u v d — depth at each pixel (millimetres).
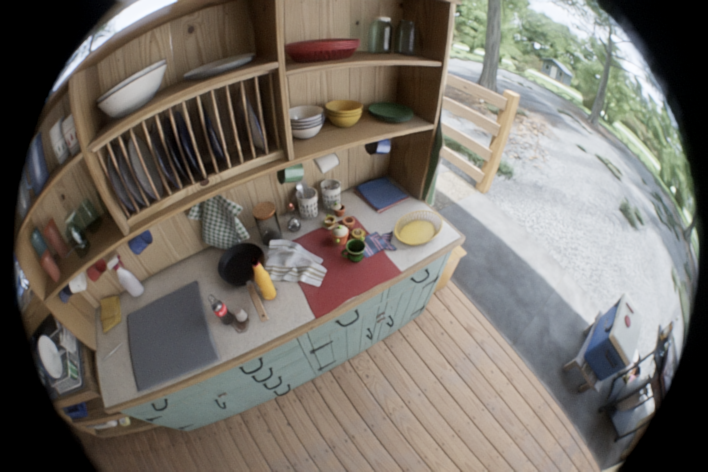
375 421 1432
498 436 1278
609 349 1065
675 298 1638
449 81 2552
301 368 1298
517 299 2023
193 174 786
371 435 1367
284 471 1158
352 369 1673
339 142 910
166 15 305
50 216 437
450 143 3726
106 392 585
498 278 2173
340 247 1179
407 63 782
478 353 1728
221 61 626
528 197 3025
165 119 595
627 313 1103
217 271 1072
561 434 1144
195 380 755
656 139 16284
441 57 831
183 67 579
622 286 2032
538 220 2733
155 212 667
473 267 2253
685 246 2766
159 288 988
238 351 847
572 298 1993
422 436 1350
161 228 932
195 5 351
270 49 576
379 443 1329
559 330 1785
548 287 2094
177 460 1025
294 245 1159
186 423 1069
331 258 1138
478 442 1273
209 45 578
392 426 1407
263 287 919
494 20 3939
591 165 4283
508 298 2033
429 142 1146
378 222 1287
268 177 1120
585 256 2364
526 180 3313
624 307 1142
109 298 864
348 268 1106
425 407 1487
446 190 2980
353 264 1120
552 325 1826
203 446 1173
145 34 376
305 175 1232
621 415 905
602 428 995
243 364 927
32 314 382
